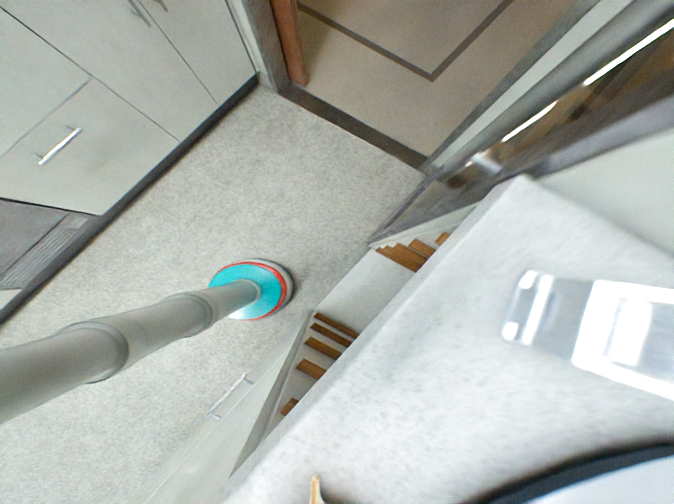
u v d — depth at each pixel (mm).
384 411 155
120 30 595
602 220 170
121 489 977
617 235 170
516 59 1182
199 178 1072
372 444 153
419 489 153
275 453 150
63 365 264
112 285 1025
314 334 682
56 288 1014
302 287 1063
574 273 167
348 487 151
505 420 158
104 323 338
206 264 1050
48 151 661
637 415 163
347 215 1093
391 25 1162
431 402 157
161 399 1006
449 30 1175
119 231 1041
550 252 167
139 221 1048
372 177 1110
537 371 161
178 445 998
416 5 1175
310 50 1135
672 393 98
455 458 155
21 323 999
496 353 161
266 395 362
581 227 169
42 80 555
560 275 166
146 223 1048
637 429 162
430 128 1138
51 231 835
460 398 158
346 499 150
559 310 136
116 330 335
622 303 139
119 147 801
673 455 143
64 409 986
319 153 1105
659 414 163
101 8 544
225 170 1080
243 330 1039
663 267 170
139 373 1008
